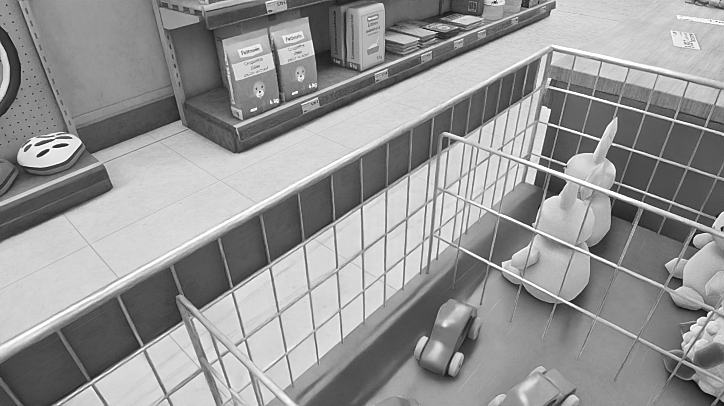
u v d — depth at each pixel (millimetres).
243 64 2110
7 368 316
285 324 1379
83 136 2238
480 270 785
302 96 2451
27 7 1737
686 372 578
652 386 591
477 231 872
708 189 776
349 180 538
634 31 1072
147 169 2158
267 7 2117
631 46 971
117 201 1942
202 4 1993
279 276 1549
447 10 3981
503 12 3940
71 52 2054
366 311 1414
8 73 1680
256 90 2206
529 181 1991
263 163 2173
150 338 406
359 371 628
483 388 601
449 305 642
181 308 396
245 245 452
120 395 1187
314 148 2282
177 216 1842
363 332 683
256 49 2146
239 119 2233
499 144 2273
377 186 588
